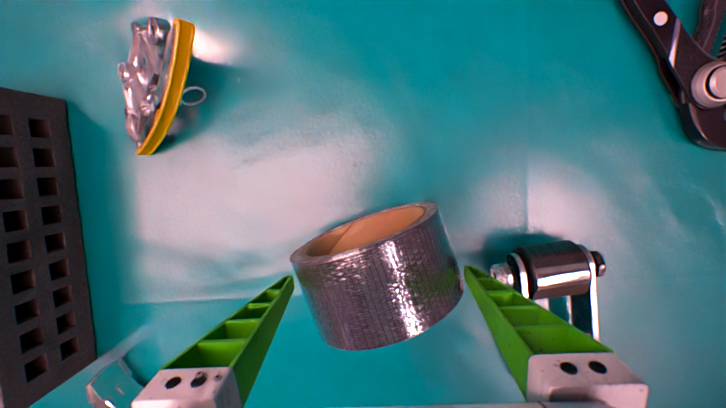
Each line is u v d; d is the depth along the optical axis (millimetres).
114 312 253
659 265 228
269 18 220
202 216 240
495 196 228
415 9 215
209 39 224
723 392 237
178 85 188
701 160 218
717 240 224
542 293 201
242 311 140
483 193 228
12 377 198
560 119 219
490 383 245
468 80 219
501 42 215
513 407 77
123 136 235
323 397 254
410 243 145
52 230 223
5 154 202
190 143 233
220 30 223
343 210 234
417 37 217
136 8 224
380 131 226
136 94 209
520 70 216
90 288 252
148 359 257
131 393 246
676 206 222
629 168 221
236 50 224
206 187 237
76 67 231
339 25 218
